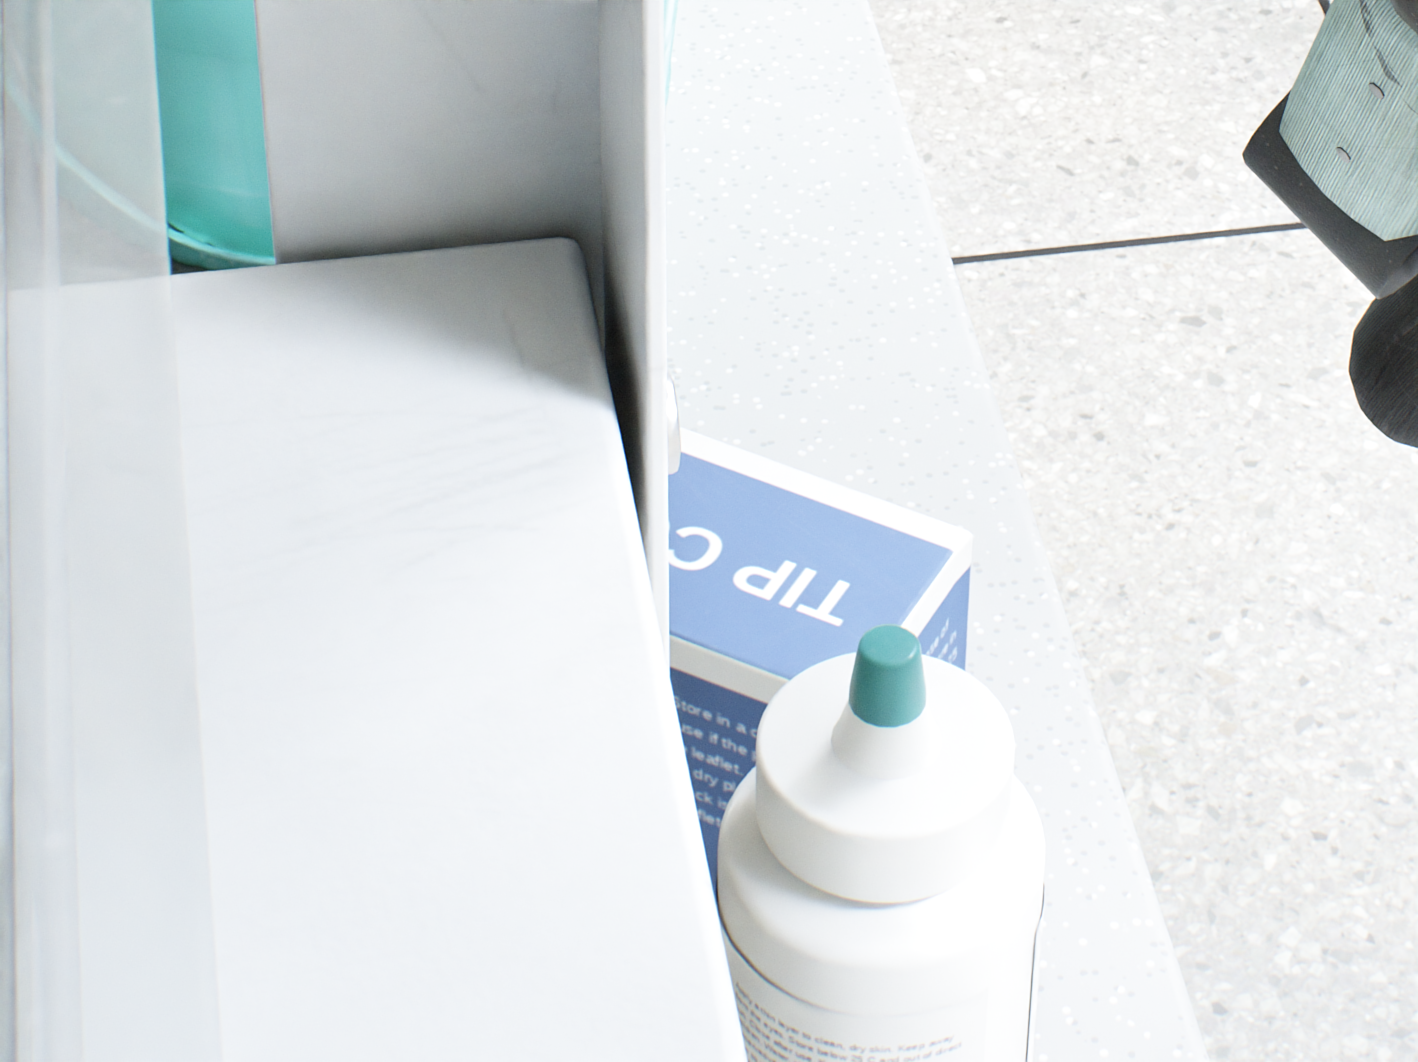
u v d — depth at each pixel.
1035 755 0.829
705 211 0.977
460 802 0.330
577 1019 0.312
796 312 0.946
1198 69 2.570
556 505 0.361
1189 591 2.166
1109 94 2.543
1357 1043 1.911
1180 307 2.368
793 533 0.766
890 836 0.601
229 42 0.899
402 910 0.320
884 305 0.949
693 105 1.013
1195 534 2.204
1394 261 0.446
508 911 0.321
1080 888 0.799
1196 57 2.580
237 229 0.937
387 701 0.339
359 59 0.380
